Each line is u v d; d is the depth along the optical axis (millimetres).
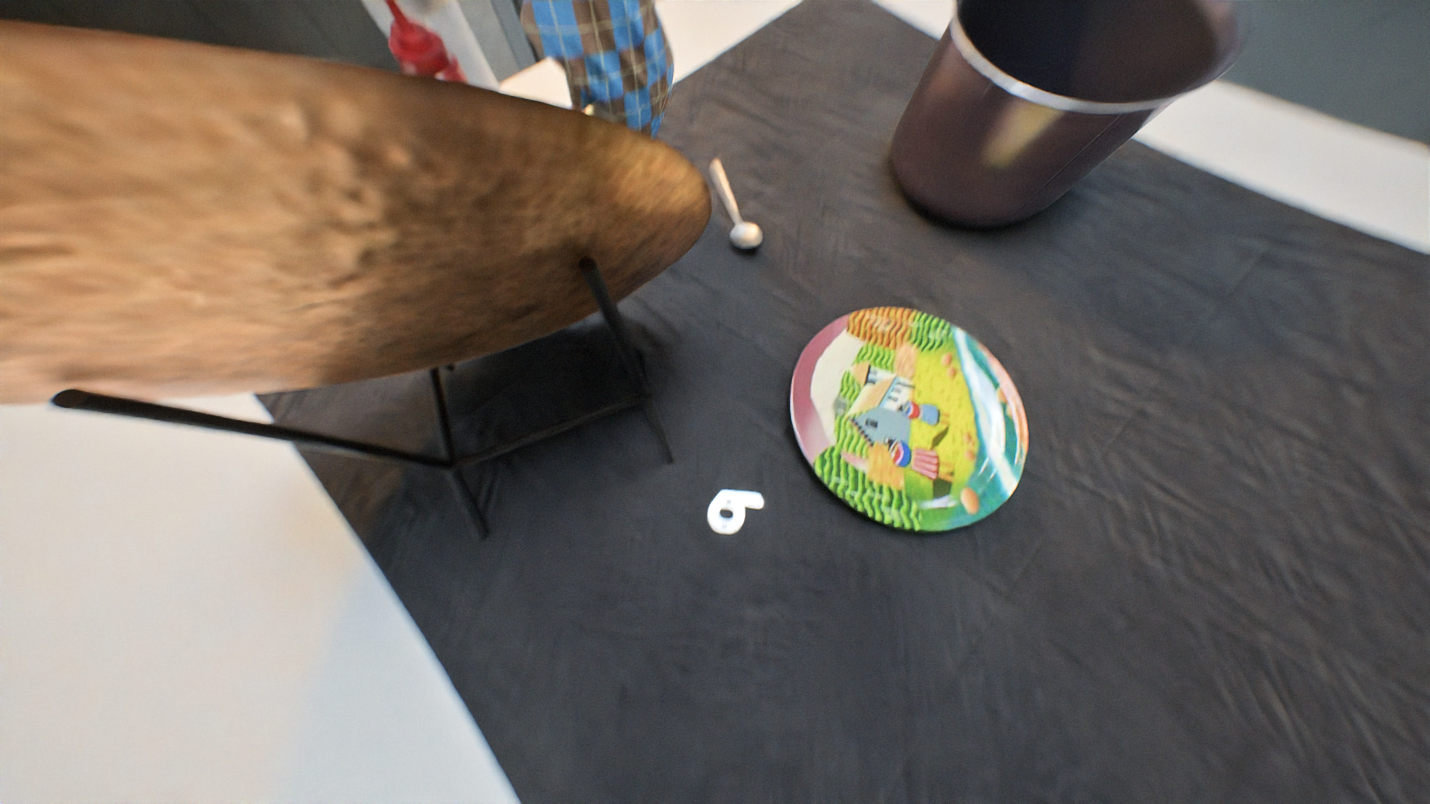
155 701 352
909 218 559
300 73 93
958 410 447
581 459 424
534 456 424
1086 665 376
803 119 623
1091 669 375
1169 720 366
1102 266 536
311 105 99
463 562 386
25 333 134
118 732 346
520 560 388
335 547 390
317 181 113
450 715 347
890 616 381
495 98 114
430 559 387
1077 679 371
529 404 444
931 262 533
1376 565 418
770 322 492
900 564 397
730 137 605
